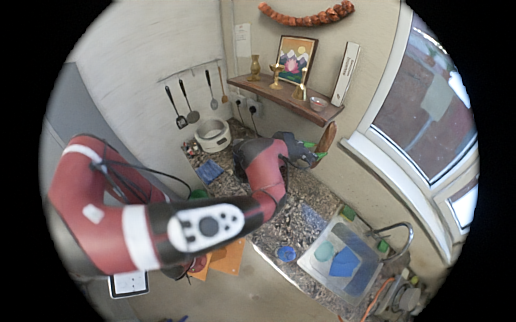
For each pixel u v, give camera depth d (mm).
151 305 545
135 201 205
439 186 178
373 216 506
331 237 683
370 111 389
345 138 461
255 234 580
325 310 661
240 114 1022
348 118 403
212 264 1053
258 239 565
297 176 772
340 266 547
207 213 154
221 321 626
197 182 1361
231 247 1182
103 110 322
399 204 341
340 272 526
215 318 644
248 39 465
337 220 596
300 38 307
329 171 645
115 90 327
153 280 798
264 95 415
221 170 794
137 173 215
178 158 989
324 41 268
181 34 387
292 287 908
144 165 758
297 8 213
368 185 469
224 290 888
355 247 573
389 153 399
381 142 414
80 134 63
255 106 758
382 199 423
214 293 853
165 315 513
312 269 456
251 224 197
